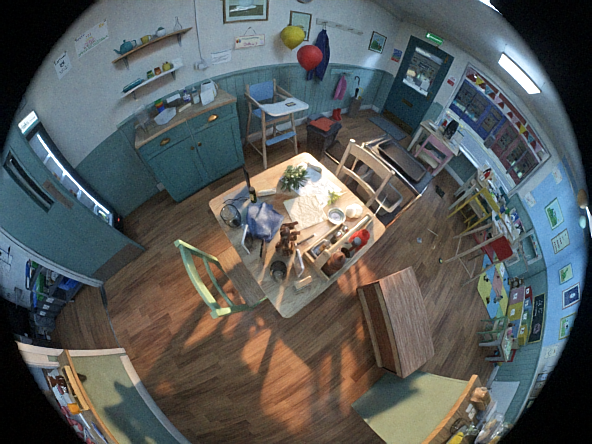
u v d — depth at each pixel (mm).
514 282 1345
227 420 773
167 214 1606
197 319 1196
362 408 787
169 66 734
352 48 1545
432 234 1747
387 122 2922
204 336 1139
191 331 1140
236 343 1149
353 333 1241
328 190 933
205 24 613
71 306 821
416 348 834
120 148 992
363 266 1520
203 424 697
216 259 995
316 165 976
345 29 1184
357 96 2485
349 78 2100
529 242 1005
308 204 878
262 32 948
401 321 936
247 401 906
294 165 1001
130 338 965
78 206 552
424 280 1475
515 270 1305
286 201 876
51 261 416
